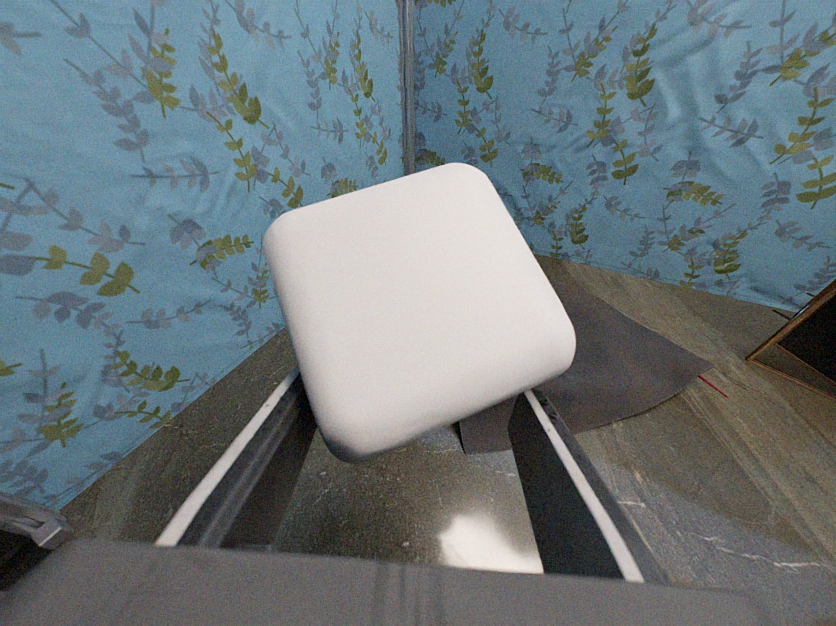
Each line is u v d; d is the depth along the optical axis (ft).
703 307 1.803
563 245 2.146
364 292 0.271
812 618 0.847
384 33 1.684
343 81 1.540
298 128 1.399
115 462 1.169
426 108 2.019
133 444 1.205
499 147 1.955
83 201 0.872
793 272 1.661
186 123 1.024
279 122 1.309
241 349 1.511
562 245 2.149
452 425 1.270
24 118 0.743
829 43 1.200
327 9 1.342
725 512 1.031
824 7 1.161
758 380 1.420
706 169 1.570
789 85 1.300
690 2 1.288
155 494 1.092
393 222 0.294
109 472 1.150
